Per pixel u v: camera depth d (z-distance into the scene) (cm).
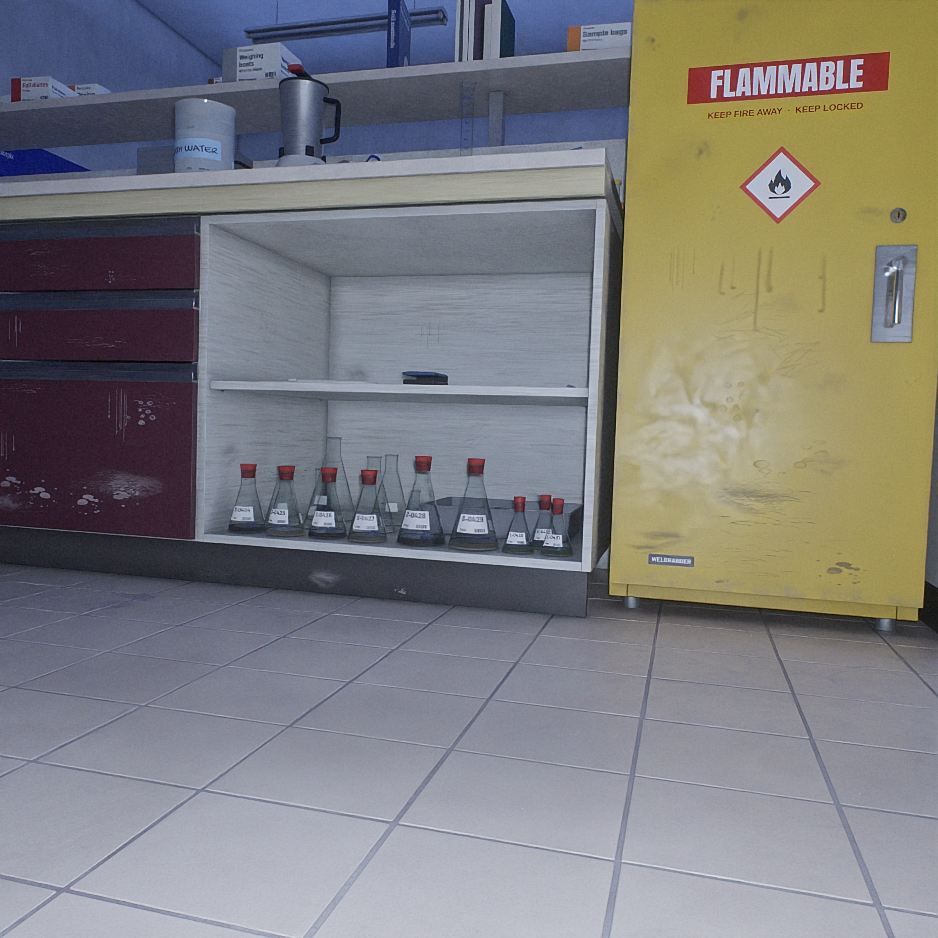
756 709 112.3
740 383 160.2
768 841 75.6
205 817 76.7
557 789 85.1
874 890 68.2
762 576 160.5
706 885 67.9
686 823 78.6
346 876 67.5
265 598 172.3
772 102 156.6
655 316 164.0
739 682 124.3
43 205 185.7
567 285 221.3
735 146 158.7
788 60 155.5
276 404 211.6
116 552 193.3
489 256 203.0
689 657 137.4
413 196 162.2
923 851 74.8
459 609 167.9
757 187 157.9
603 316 161.1
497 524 190.1
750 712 111.0
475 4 225.3
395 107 243.4
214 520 186.2
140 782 83.5
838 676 129.2
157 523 183.1
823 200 154.9
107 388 185.3
